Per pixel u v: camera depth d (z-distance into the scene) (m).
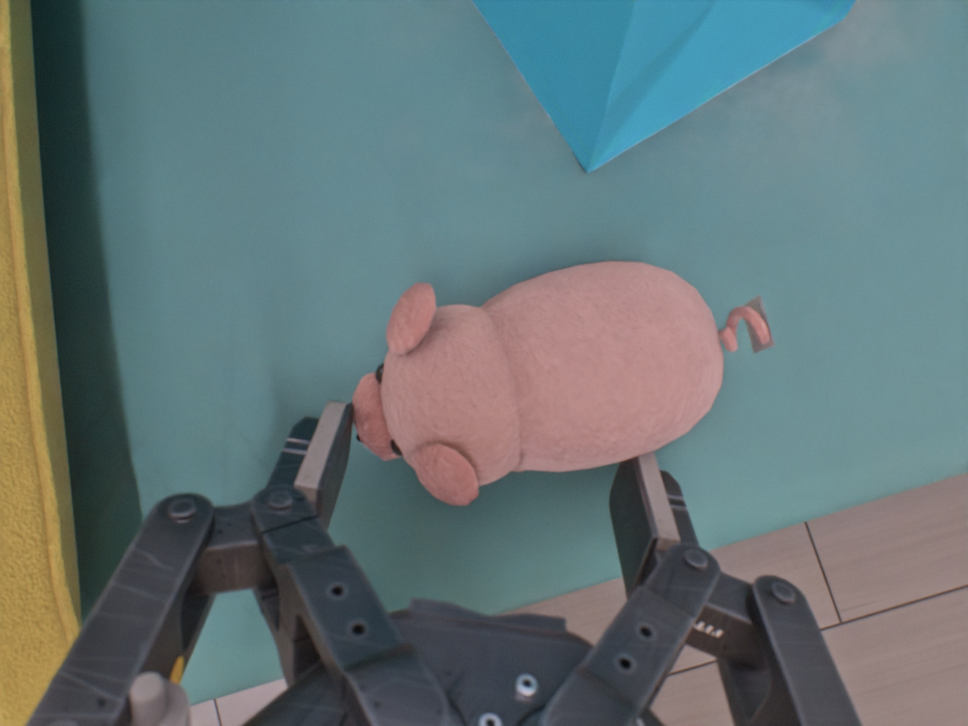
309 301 0.239
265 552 0.138
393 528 0.228
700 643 0.154
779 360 0.226
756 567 0.662
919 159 0.230
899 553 0.655
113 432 0.238
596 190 0.236
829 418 0.223
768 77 0.237
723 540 0.228
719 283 0.230
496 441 0.169
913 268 0.226
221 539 0.141
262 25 0.252
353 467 0.231
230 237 0.243
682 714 0.652
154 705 0.107
